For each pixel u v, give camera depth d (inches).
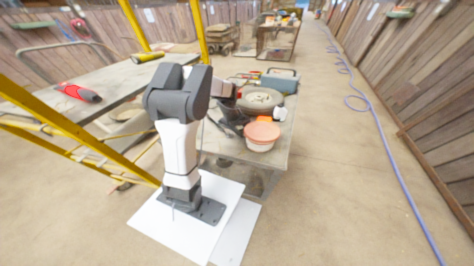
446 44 54.18
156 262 32.57
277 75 33.49
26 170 51.72
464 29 49.56
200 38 34.27
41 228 38.07
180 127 10.05
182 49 72.22
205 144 23.88
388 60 83.61
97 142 17.96
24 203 43.03
